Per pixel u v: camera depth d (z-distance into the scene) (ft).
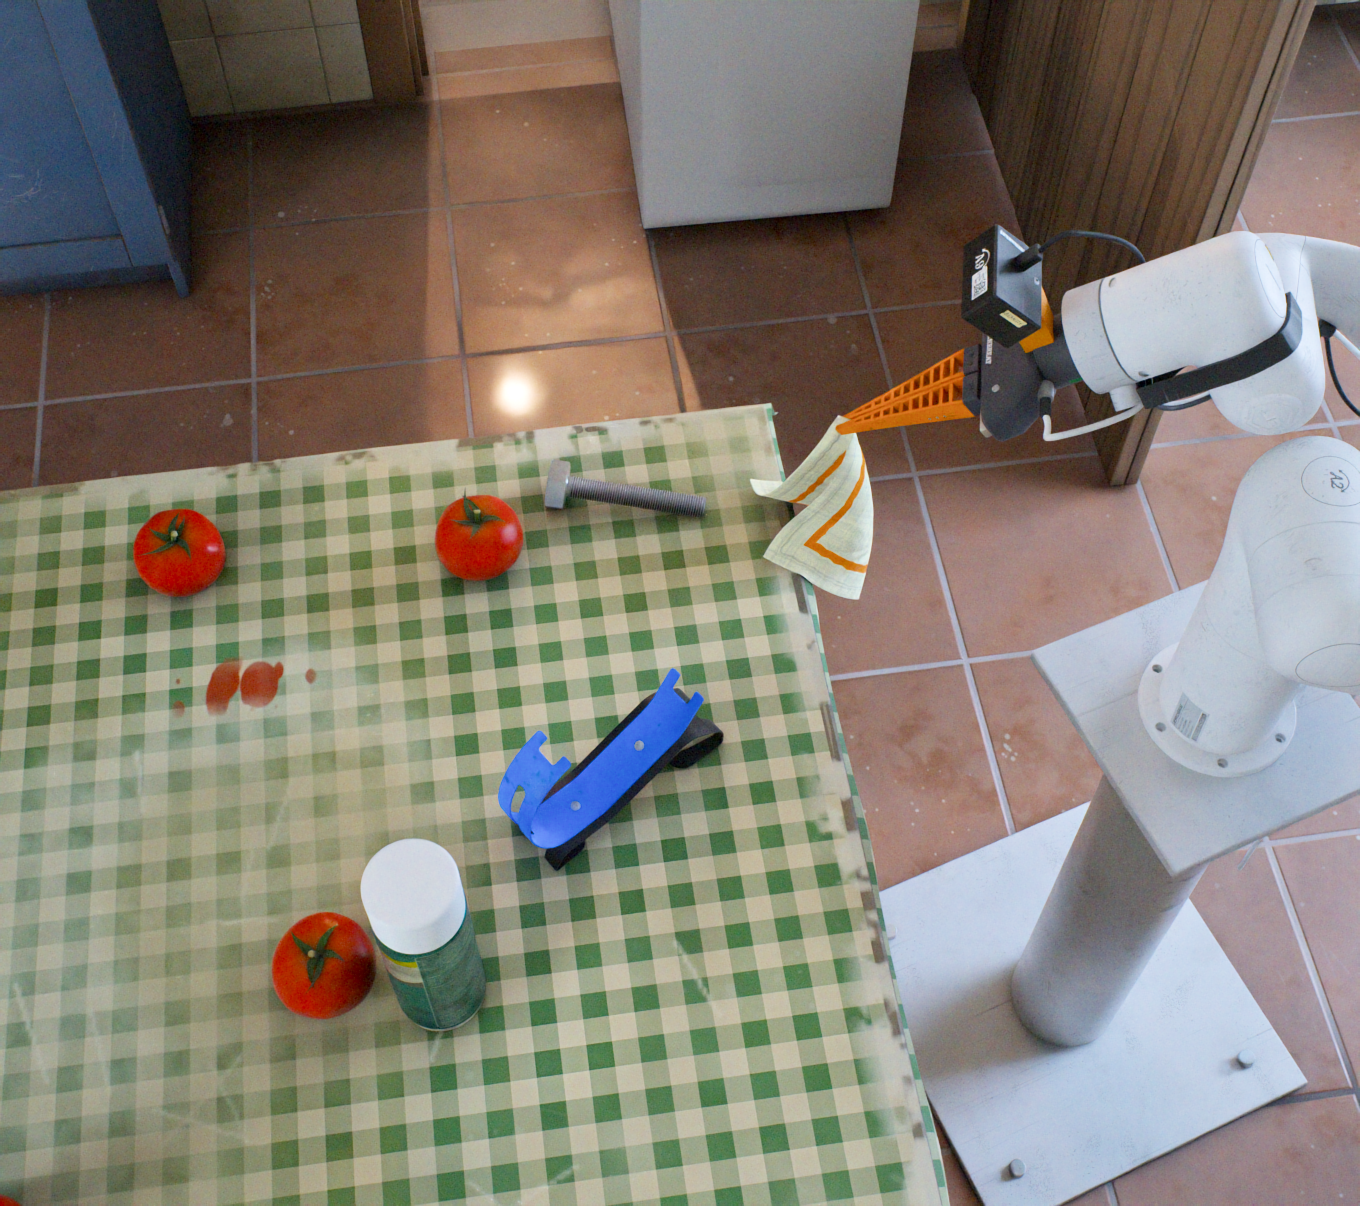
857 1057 3.954
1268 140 9.126
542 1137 3.858
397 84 9.196
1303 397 3.893
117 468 7.976
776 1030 3.988
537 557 4.700
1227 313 3.732
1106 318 3.866
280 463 4.873
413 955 3.590
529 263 8.663
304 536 4.739
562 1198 3.786
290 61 9.026
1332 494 3.846
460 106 9.281
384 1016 4.008
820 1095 3.907
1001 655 7.425
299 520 4.768
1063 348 3.969
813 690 4.473
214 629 4.578
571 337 8.399
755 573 4.670
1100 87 7.366
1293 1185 6.225
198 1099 3.905
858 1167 3.821
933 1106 6.341
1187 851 4.500
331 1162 3.829
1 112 7.428
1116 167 7.292
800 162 8.349
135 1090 3.916
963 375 4.176
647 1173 3.815
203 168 9.031
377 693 4.472
